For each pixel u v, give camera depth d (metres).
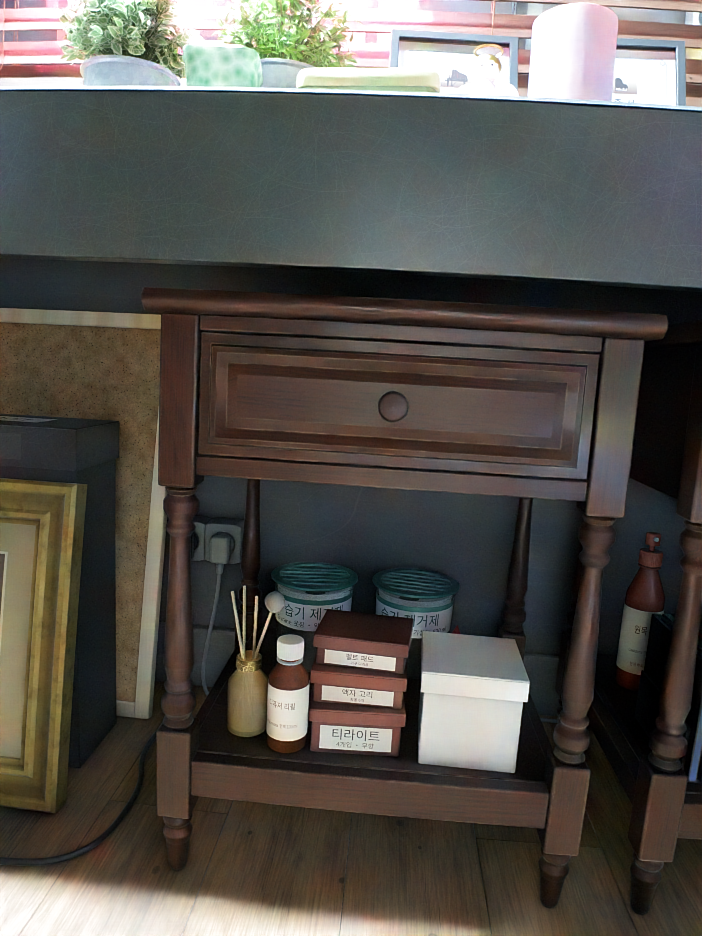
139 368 0.975
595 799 0.818
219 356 0.573
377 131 0.509
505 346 0.561
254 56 0.589
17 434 0.759
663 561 0.990
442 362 0.560
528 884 0.670
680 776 0.600
